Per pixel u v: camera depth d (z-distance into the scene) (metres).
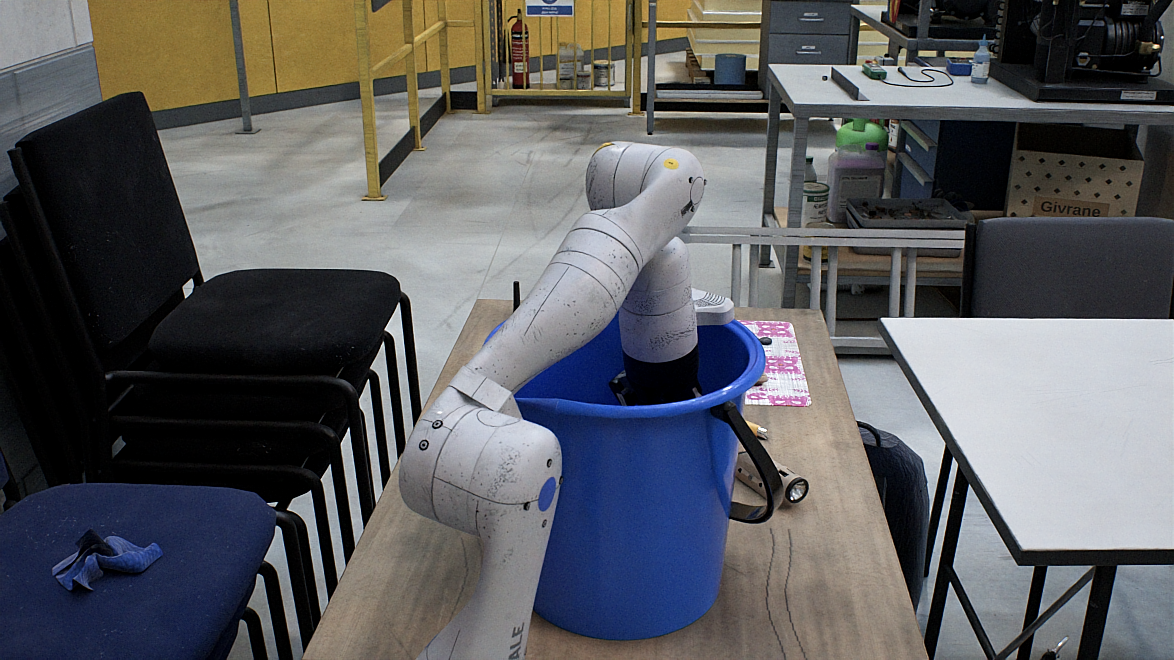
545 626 1.054
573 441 0.945
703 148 6.030
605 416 0.908
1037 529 1.208
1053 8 3.248
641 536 0.981
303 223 4.727
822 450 1.379
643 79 8.099
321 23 7.045
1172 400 1.508
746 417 1.464
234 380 1.711
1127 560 1.175
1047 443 1.394
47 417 1.760
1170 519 1.223
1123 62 3.377
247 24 6.702
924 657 1.009
